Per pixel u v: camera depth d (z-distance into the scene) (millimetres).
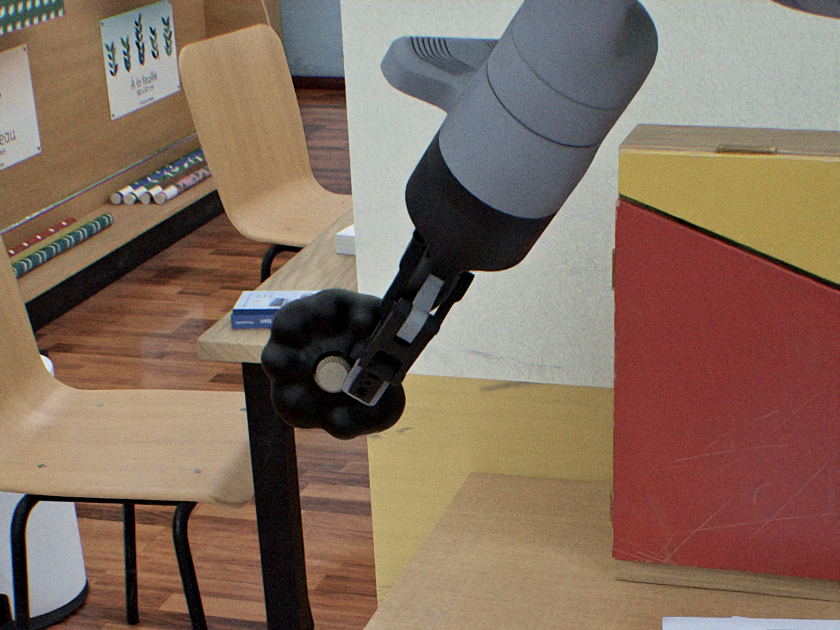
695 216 1126
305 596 2103
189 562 2215
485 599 1258
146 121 5202
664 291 1156
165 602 2883
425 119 1351
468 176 804
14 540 2232
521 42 756
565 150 785
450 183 813
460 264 842
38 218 4620
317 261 2178
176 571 2992
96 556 3055
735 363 1166
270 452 1983
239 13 5509
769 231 1118
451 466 1489
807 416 1170
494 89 777
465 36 1312
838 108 1263
